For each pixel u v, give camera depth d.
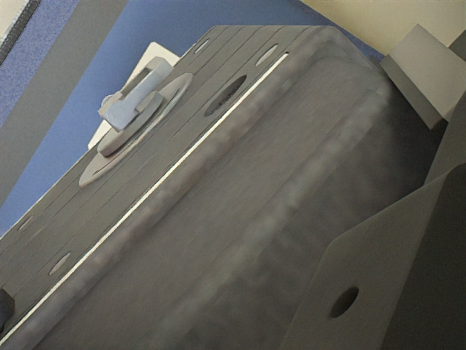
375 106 0.121
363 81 0.126
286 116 0.137
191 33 0.407
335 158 0.119
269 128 0.139
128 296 0.130
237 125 0.146
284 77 0.146
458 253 0.064
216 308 0.115
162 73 0.194
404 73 0.116
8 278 0.182
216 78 0.178
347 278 0.068
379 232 0.069
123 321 0.124
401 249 0.064
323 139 0.121
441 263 0.063
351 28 0.436
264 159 0.131
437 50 0.112
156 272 0.129
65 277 0.146
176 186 0.145
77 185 0.205
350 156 0.119
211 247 0.121
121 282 0.136
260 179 0.126
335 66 0.139
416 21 0.441
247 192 0.126
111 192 0.171
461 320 0.061
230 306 0.115
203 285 0.116
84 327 0.133
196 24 0.407
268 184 0.123
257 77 0.153
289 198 0.118
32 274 0.168
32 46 0.397
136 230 0.144
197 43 0.233
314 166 0.119
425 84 0.107
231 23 0.410
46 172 0.399
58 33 0.398
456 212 0.066
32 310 0.146
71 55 0.399
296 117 0.134
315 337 0.065
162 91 0.211
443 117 0.095
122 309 0.128
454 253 0.064
